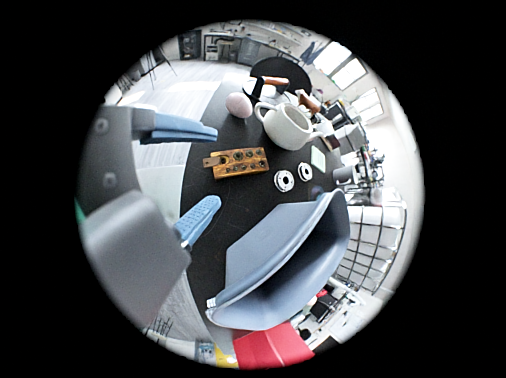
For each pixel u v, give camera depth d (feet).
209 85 2.797
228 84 0.631
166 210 0.875
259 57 3.196
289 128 0.494
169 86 2.070
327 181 0.934
